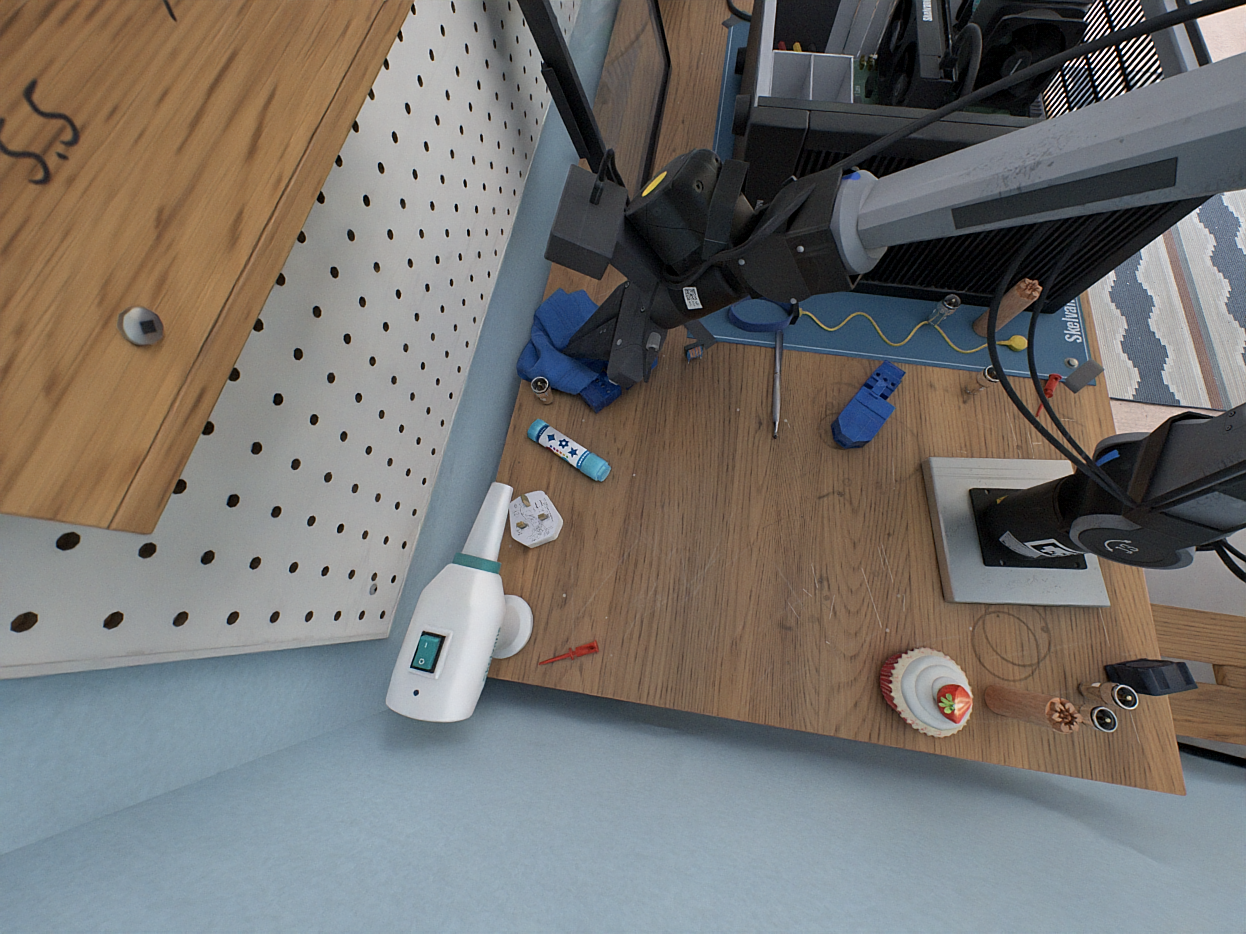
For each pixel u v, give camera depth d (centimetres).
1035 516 39.7
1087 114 19.0
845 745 54.2
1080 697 42.5
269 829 20.4
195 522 19.3
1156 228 43.1
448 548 47.9
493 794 27.2
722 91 69.6
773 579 46.5
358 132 25.2
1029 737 41.5
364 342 27.9
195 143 11.4
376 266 28.4
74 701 17.9
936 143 38.9
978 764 55.1
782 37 54.8
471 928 16.5
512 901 18.2
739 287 35.8
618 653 44.6
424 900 17.5
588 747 38.7
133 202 10.4
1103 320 148.5
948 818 35.2
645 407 53.0
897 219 23.9
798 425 51.9
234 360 13.2
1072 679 43.0
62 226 9.3
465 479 49.7
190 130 11.3
